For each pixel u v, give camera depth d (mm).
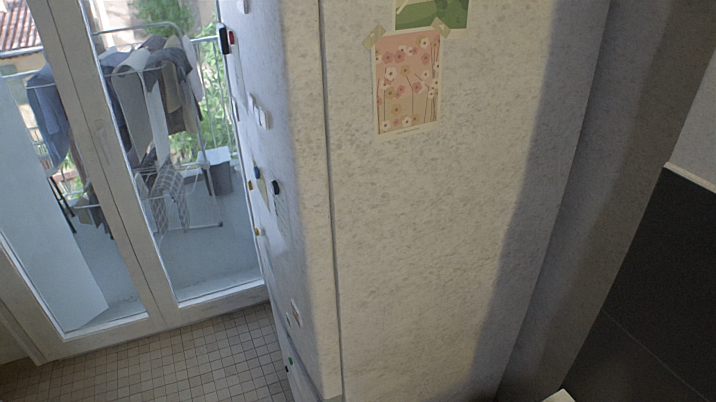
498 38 570
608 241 807
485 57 578
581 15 610
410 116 576
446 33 530
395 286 757
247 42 611
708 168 416
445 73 566
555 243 956
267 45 516
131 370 1709
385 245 691
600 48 713
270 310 2016
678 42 580
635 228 738
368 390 916
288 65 478
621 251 780
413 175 637
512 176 735
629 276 539
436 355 956
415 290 788
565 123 724
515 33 577
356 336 788
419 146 613
